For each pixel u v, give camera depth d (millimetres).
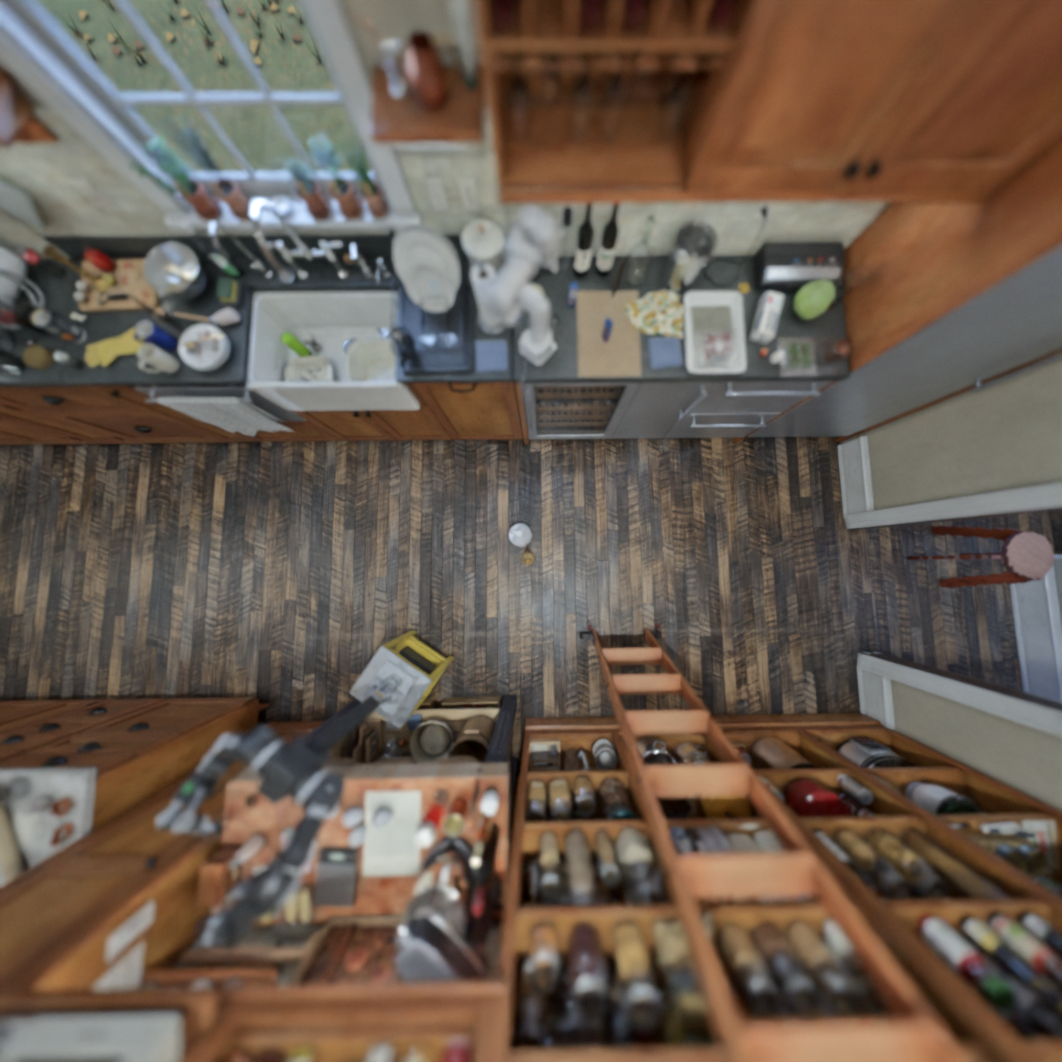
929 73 762
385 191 1268
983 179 978
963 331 1236
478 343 1472
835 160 933
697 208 1330
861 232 1436
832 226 1409
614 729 2105
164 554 2315
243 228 1346
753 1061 574
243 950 1171
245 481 2362
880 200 1034
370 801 1330
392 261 1525
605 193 1006
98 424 1978
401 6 847
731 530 2352
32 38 915
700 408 1843
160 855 1229
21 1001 770
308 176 1230
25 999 774
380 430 2097
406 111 934
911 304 1245
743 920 1030
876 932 1000
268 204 1202
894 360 1413
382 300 1573
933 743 1854
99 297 1474
